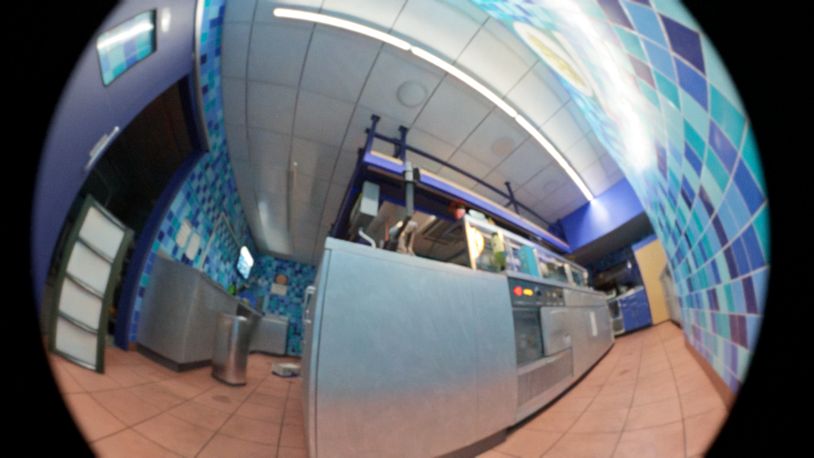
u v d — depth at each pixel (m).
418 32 1.067
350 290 0.656
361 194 1.616
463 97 1.583
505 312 0.937
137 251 0.774
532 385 0.850
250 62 1.088
